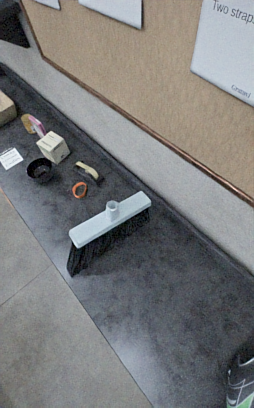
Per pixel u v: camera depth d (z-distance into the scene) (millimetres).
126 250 866
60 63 812
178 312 743
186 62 400
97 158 1118
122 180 1036
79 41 624
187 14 344
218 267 803
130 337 719
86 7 513
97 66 633
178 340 703
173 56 413
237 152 439
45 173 1085
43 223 960
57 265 861
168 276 803
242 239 645
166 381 655
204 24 332
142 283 799
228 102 385
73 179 1066
